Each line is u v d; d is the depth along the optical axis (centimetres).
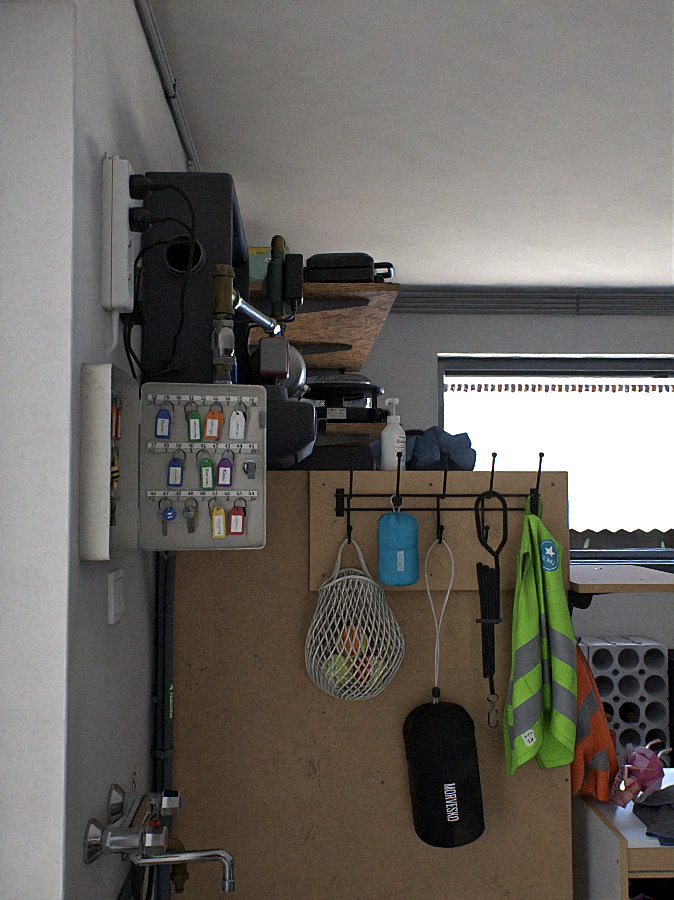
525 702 170.2
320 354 354.7
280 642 182.5
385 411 246.2
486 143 235.6
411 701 182.9
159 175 168.2
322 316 278.6
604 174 258.7
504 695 183.6
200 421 145.2
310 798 181.1
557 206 287.3
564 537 184.0
